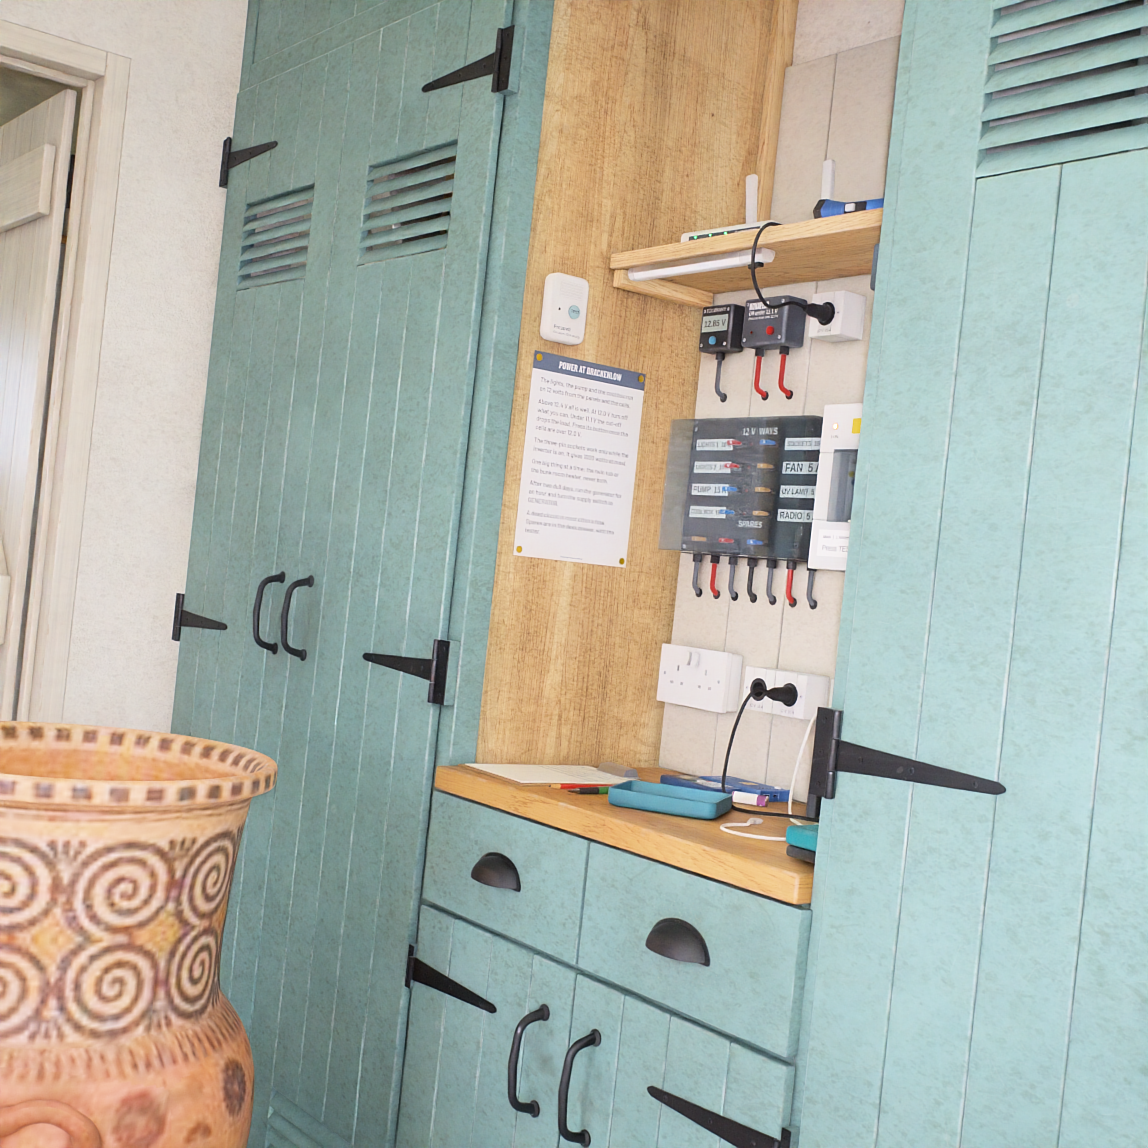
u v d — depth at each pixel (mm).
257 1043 2467
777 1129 1550
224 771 1911
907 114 1525
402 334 2285
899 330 1509
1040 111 1655
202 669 2757
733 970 1618
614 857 1790
